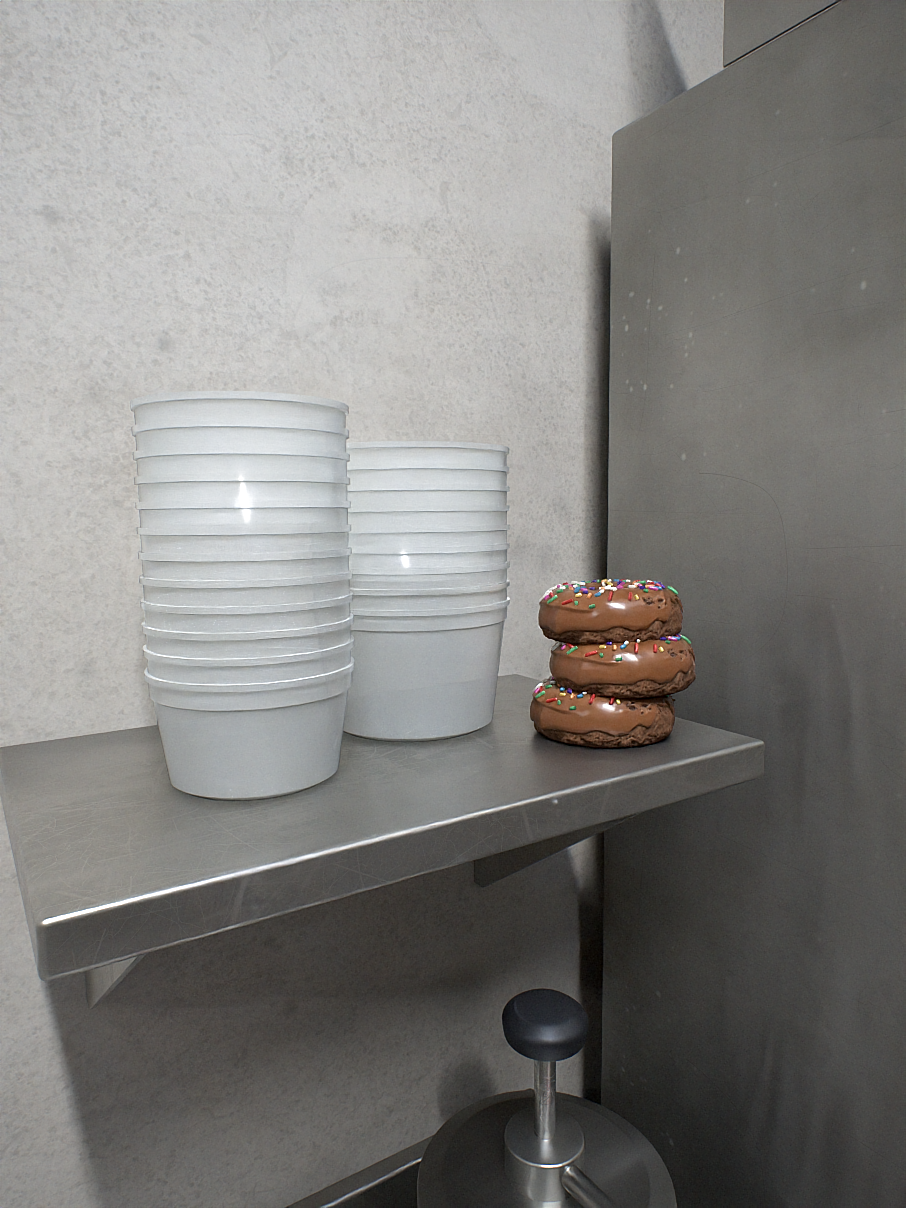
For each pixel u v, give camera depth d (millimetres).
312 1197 561
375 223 539
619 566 602
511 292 602
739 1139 541
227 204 486
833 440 452
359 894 576
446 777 384
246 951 534
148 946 270
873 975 453
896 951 440
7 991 458
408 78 542
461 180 571
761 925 515
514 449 616
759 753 439
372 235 538
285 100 499
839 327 445
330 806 347
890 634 432
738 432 505
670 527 557
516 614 630
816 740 473
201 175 477
